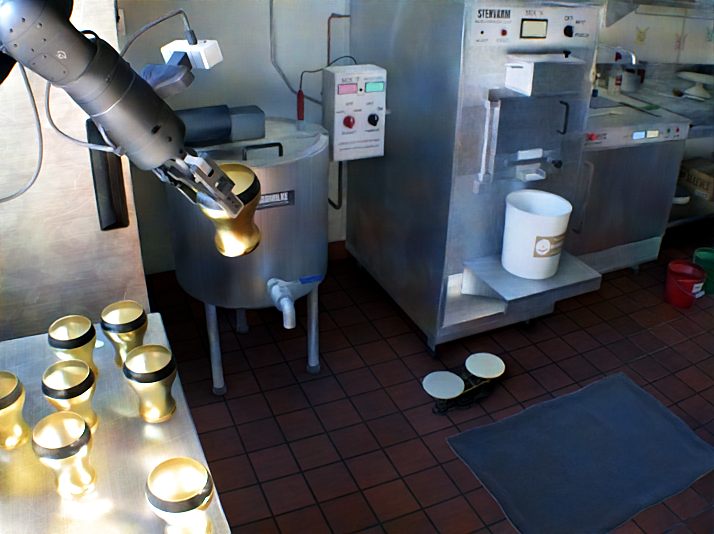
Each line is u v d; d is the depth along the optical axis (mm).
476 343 2715
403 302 2713
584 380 2474
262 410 2318
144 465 883
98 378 1058
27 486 827
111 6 1669
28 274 1907
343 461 2093
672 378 2467
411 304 2643
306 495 1954
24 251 1871
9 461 867
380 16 2451
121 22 2440
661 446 2106
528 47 2066
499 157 2180
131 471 870
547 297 2198
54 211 1859
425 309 2531
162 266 3005
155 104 660
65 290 1983
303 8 2725
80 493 812
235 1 2594
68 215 1883
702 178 3700
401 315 2911
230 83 2750
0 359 1090
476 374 2314
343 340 2731
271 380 2478
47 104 646
